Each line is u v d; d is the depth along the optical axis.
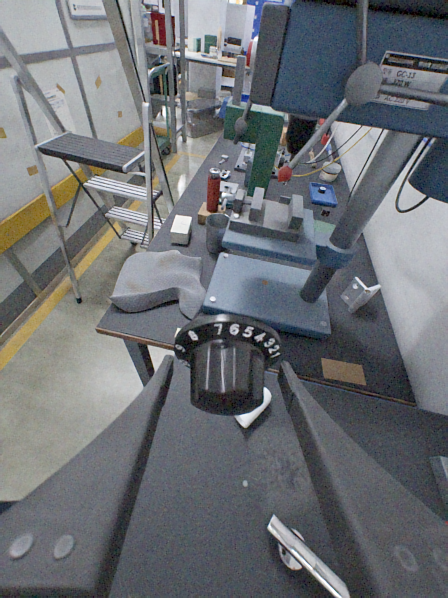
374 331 0.596
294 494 0.298
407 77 0.258
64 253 1.335
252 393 0.109
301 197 0.457
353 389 0.499
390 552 0.061
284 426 0.346
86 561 0.055
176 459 0.309
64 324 1.460
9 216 1.224
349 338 0.575
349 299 0.634
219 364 0.112
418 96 0.241
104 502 0.066
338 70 0.265
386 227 0.750
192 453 0.315
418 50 0.244
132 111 2.082
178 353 0.133
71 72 1.407
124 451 0.079
